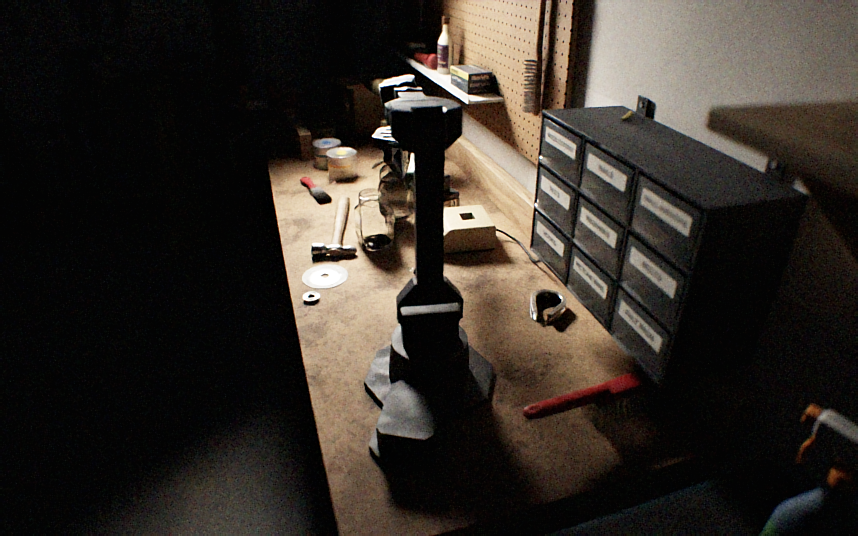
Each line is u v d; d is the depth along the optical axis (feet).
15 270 10.069
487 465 2.642
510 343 3.439
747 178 2.311
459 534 2.368
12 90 11.020
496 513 2.410
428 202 2.634
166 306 9.049
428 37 6.378
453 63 5.743
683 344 2.385
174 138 9.904
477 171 5.446
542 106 4.114
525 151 4.508
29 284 9.637
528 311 3.726
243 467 6.272
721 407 2.686
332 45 12.877
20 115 11.296
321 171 5.913
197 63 11.340
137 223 11.732
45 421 6.789
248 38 10.432
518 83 4.422
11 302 9.134
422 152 2.516
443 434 2.775
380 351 3.333
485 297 3.871
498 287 3.978
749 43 2.337
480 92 4.860
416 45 6.237
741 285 2.314
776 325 2.448
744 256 2.230
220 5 11.757
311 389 3.098
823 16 1.979
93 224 11.730
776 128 1.257
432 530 2.341
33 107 11.303
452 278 4.083
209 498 5.891
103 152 12.201
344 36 12.126
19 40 10.628
